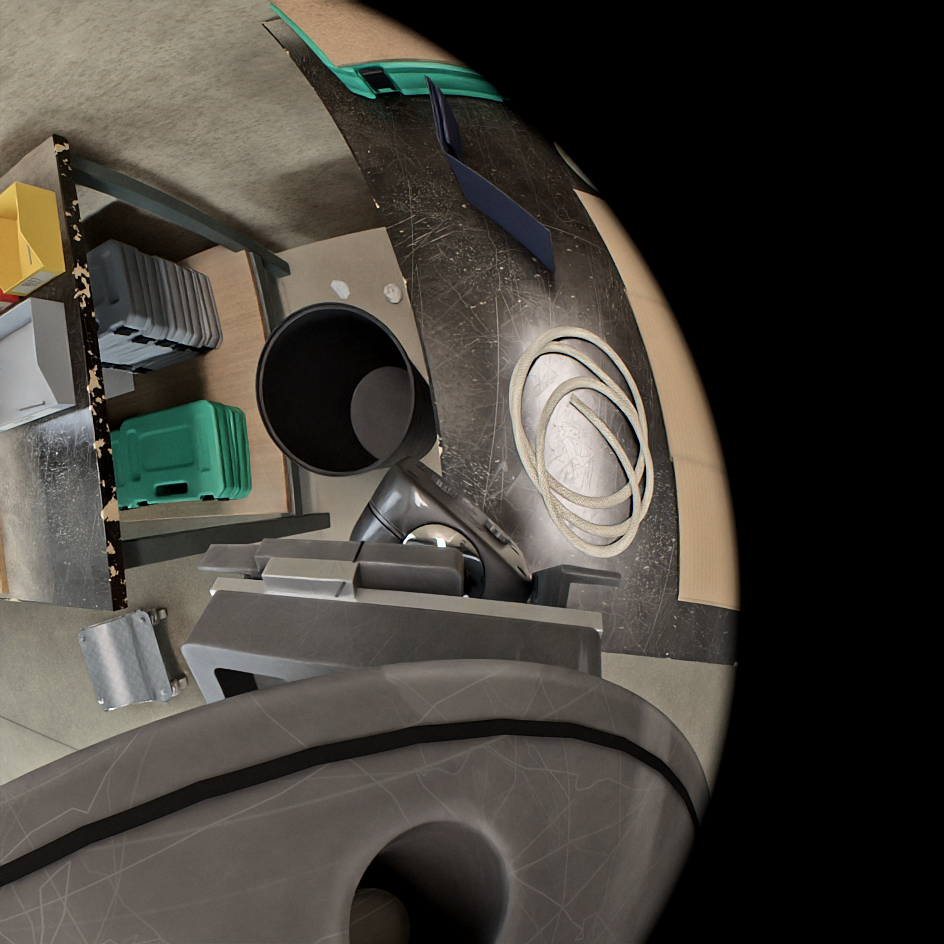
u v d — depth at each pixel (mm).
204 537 876
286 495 1078
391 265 877
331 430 1023
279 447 864
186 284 1012
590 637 60
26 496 831
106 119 570
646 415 161
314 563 111
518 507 304
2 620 2566
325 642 99
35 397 758
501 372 284
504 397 289
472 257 260
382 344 823
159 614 1678
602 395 202
